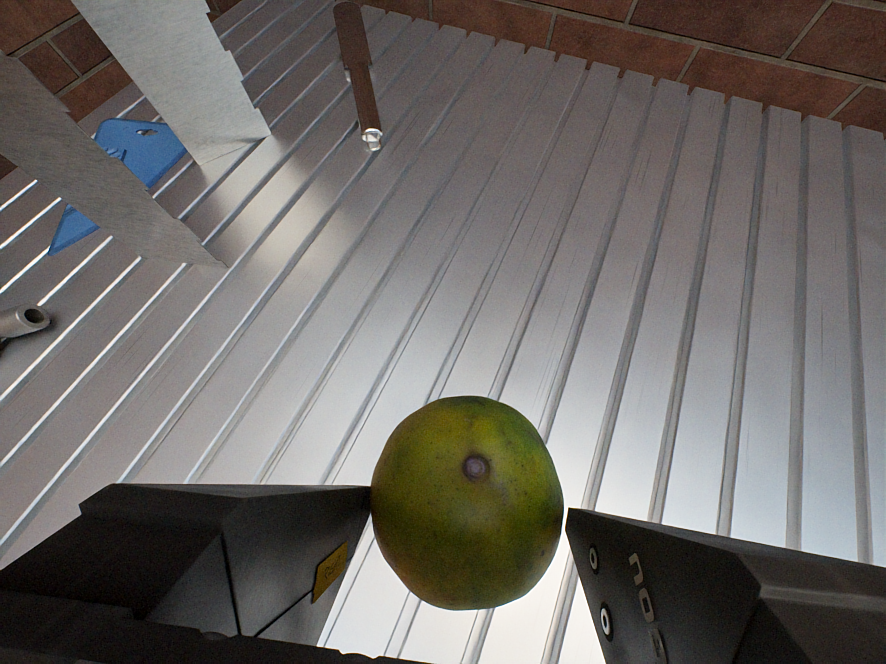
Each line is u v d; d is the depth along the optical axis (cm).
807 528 25.5
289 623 7.7
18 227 37.1
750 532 25.4
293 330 32.4
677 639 6.3
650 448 27.8
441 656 22.5
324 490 9.2
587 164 42.8
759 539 25.2
